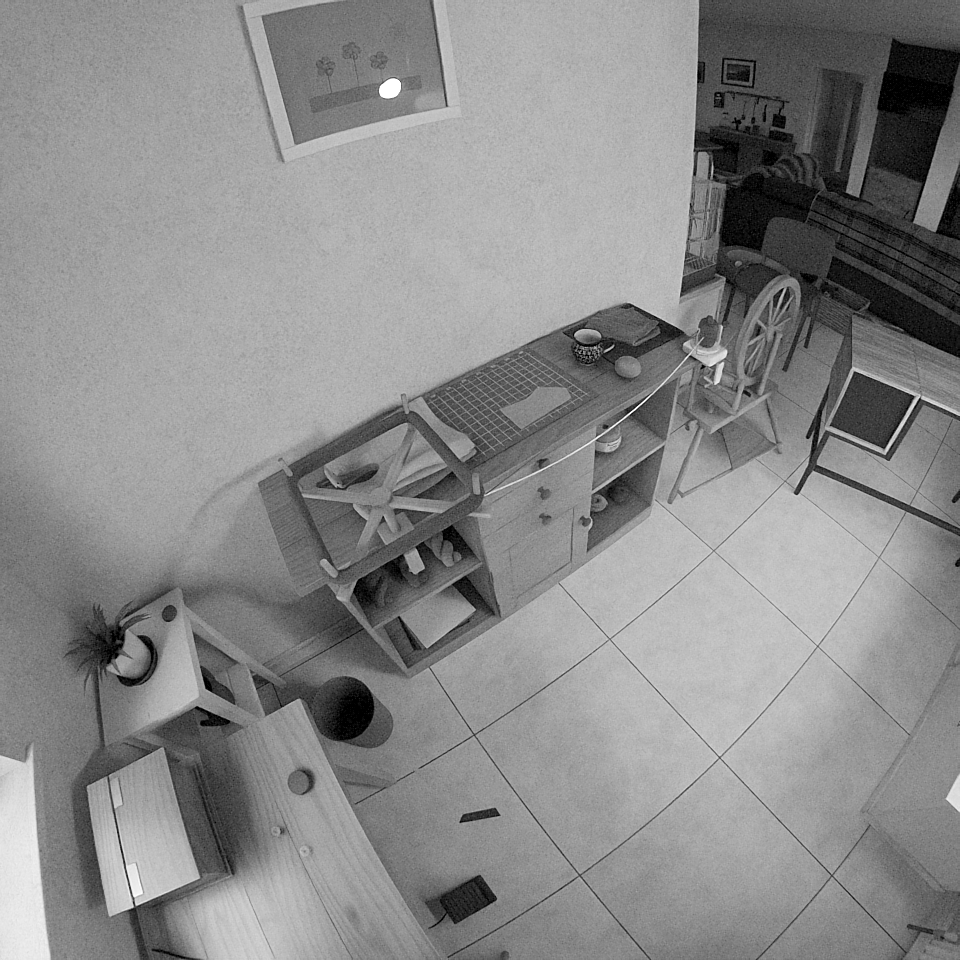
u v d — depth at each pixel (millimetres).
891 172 4134
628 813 1178
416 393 1271
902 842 847
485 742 1400
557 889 1037
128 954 442
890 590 1512
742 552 1771
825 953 730
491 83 826
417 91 756
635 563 1812
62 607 907
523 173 1025
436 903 1029
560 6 758
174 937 485
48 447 714
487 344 1311
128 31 411
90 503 843
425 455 1011
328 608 1592
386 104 744
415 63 712
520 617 1713
